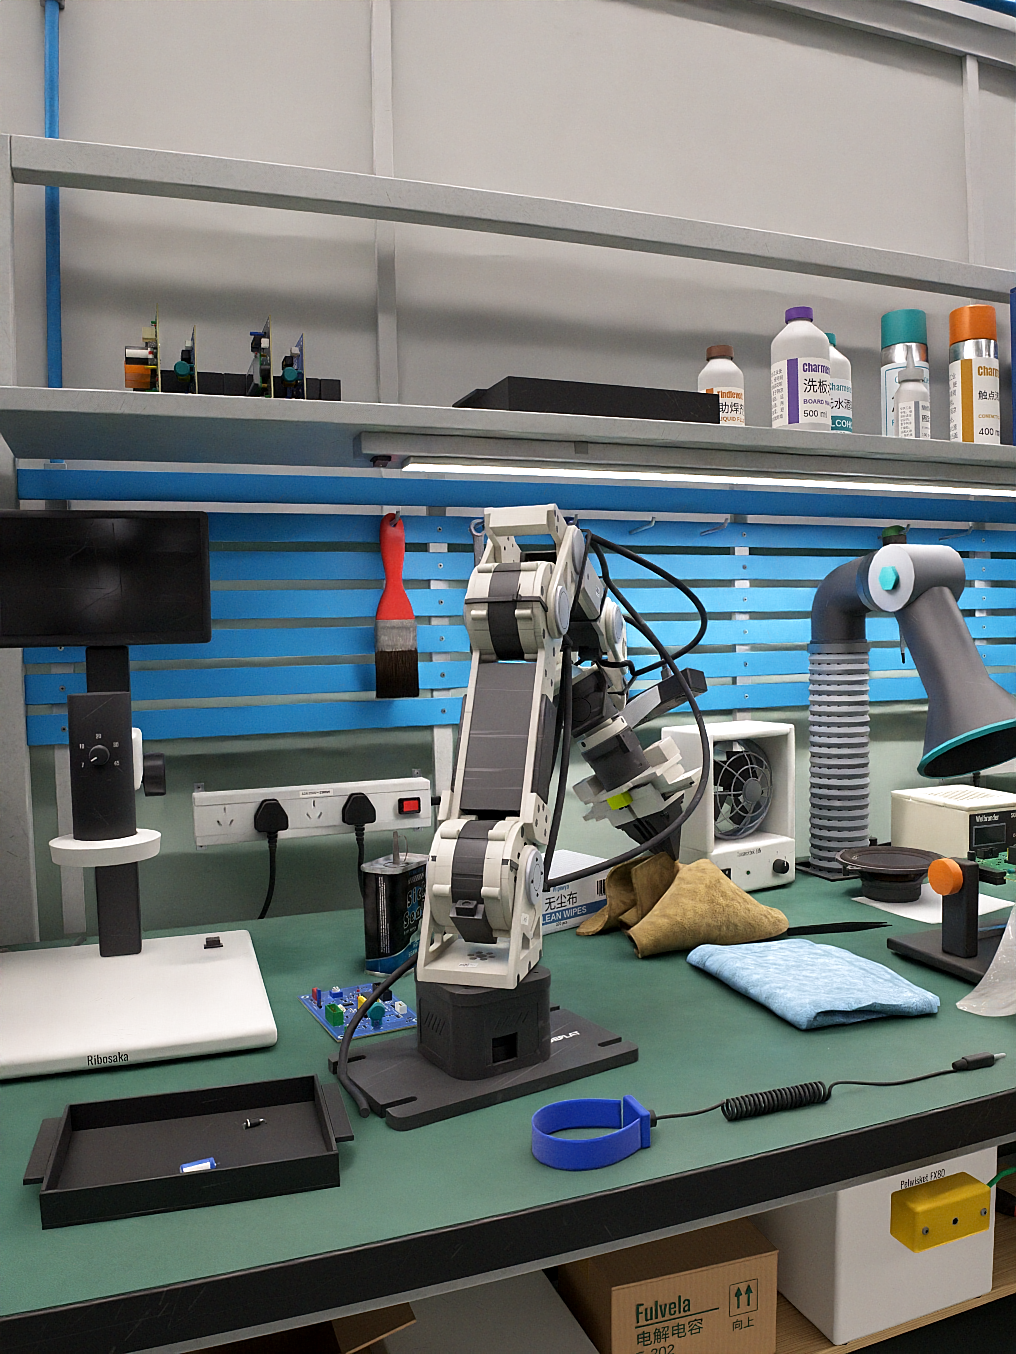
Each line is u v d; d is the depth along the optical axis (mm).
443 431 1027
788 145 1516
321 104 1272
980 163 1633
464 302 1347
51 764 1191
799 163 1524
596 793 1136
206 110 1223
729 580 1503
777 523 1529
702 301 1472
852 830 1356
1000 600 1617
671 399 1128
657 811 1071
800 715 1555
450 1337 1173
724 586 1501
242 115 1239
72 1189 564
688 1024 854
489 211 1282
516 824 776
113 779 847
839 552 1571
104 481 1148
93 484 1145
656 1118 658
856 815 1353
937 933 1026
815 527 1487
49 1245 545
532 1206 582
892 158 1585
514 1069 747
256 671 1216
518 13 1359
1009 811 1314
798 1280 1288
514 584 838
